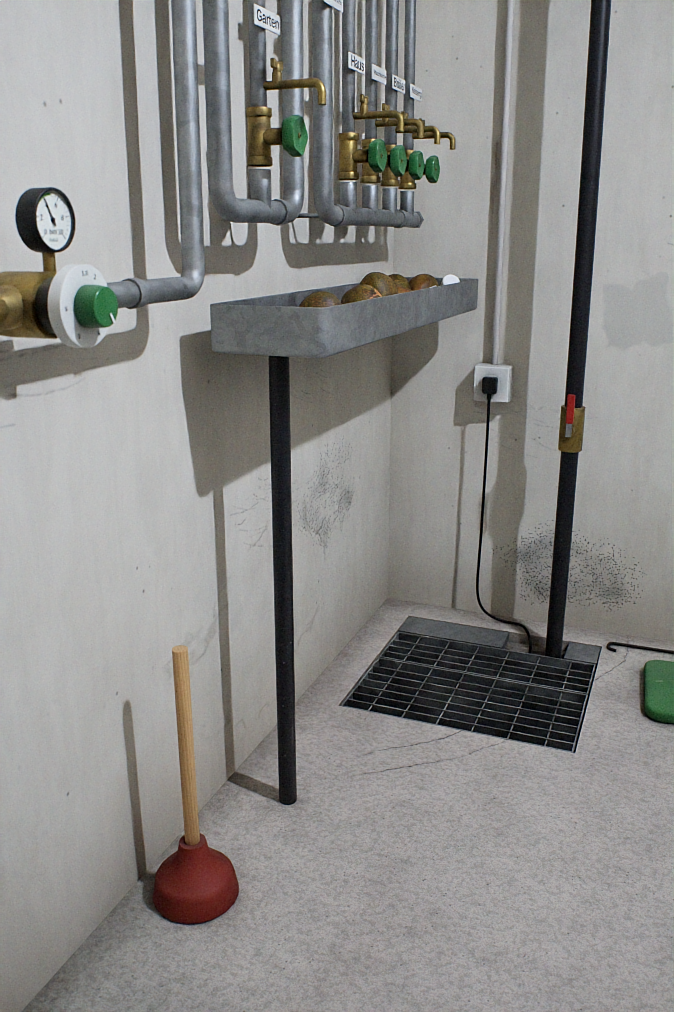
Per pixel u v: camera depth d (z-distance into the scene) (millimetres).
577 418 1928
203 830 1473
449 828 1480
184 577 1389
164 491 1307
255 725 1704
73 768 1169
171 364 1285
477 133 2001
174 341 1286
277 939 1241
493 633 2213
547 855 1412
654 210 1908
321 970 1187
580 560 2193
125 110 1113
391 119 1655
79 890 1210
